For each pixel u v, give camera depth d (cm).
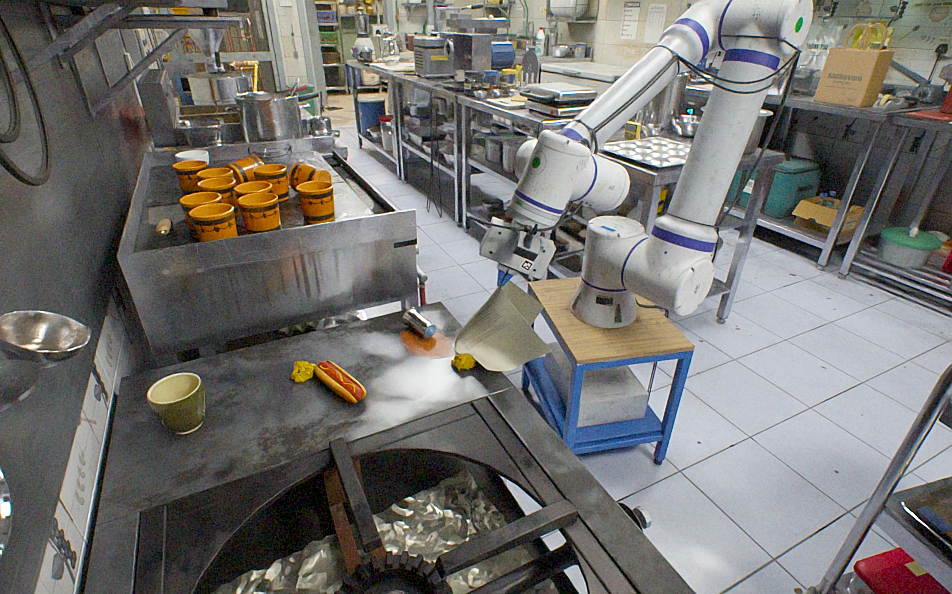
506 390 103.1
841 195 330.5
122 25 136.8
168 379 92.1
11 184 79.0
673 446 170.0
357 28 469.5
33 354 50.6
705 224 121.9
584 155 89.0
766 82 112.3
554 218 93.7
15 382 43.0
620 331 146.1
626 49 468.3
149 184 156.0
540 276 99.5
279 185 140.3
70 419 80.1
